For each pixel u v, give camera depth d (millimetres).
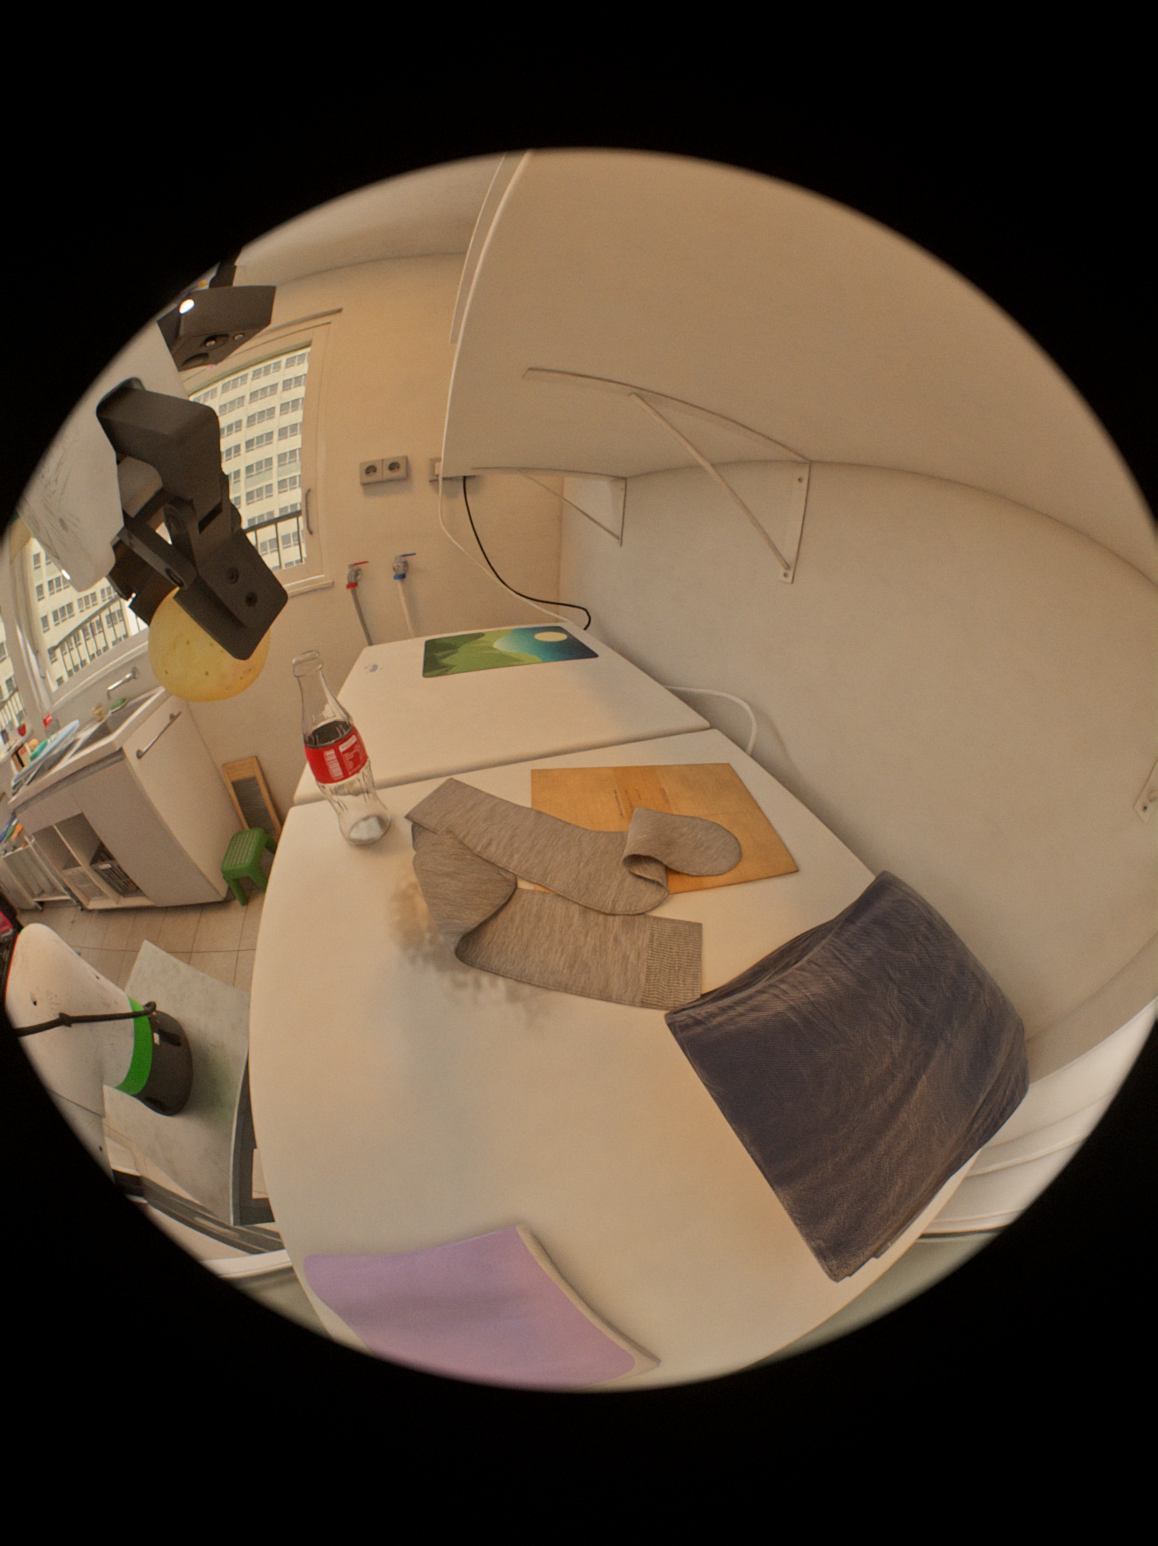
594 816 331
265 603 81
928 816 267
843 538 288
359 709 491
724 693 530
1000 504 96
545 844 297
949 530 164
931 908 177
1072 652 81
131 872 582
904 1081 86
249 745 1030
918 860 280
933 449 106
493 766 405
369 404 561
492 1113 133
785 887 271
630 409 248
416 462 760
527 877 269
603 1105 142
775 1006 153
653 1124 131
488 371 160
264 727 1029
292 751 1137
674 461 448
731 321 74
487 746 421
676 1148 117
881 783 325
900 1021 117
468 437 339
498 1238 62
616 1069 160
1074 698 88
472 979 203
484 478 876
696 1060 134
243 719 967
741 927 241
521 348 128
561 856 288
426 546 949
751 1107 102
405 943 216
